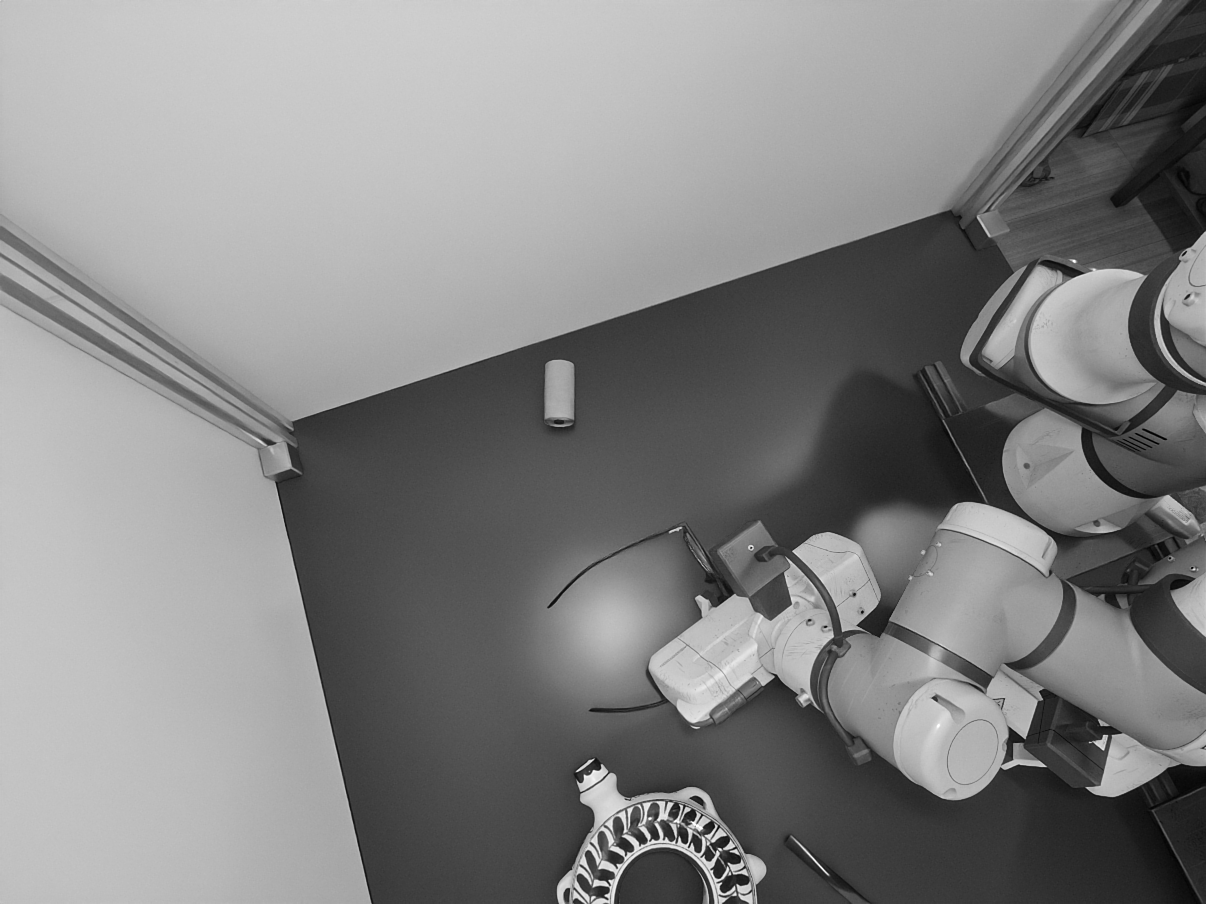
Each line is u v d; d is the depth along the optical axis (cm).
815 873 55.1
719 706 45.9
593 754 57.5
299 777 49.7
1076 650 35.7
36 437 35.0
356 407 66.4
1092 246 177.5
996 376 48.2
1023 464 61.0
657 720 58.3
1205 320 26.1
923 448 65.9
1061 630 35.9
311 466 64.6
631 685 59.2
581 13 34.9
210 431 54.5
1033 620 36.1
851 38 43.7
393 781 56.7
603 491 64.2
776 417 66.6
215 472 53.0
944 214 73.8
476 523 63.2
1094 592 41.3
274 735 48.2
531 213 48.9
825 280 71.2
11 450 33.0
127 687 35.3
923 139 58.4
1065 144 187.0
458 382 67.3
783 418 66.6
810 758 57.6
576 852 55.3
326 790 53.1
